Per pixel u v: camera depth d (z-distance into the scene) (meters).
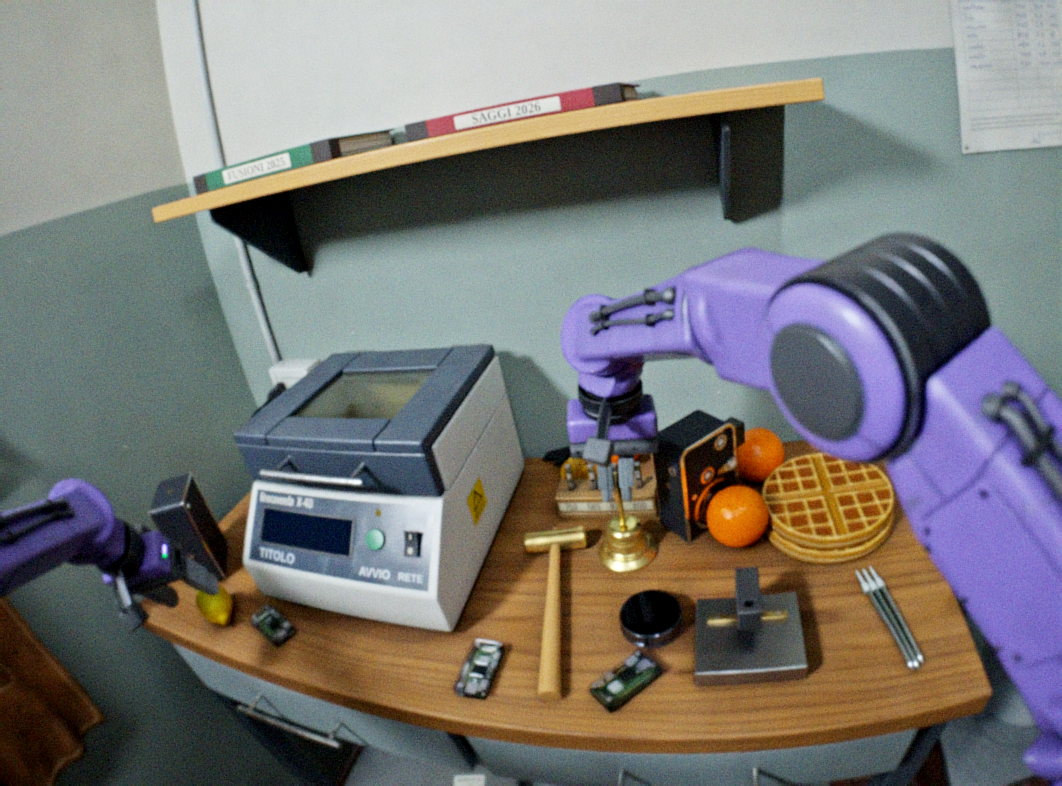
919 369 0.186
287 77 0.806
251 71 0.814
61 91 0.622
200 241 0.926
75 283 0.647
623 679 0.457
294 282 0.912
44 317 0.584
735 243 0.758
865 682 0.395
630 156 0.750
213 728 0.659
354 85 0.790
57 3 0.592
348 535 0.582
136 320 0.760
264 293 0.933
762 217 0.741
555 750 0.434
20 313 0.542
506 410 0.814
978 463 0.166
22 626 0.364
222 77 0.827
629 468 0.592
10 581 0.236
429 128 0.594
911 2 0.619
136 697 0.541
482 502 0.682
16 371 0.522
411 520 0.576
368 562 0.561
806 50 0.667
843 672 0.415
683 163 0.740
